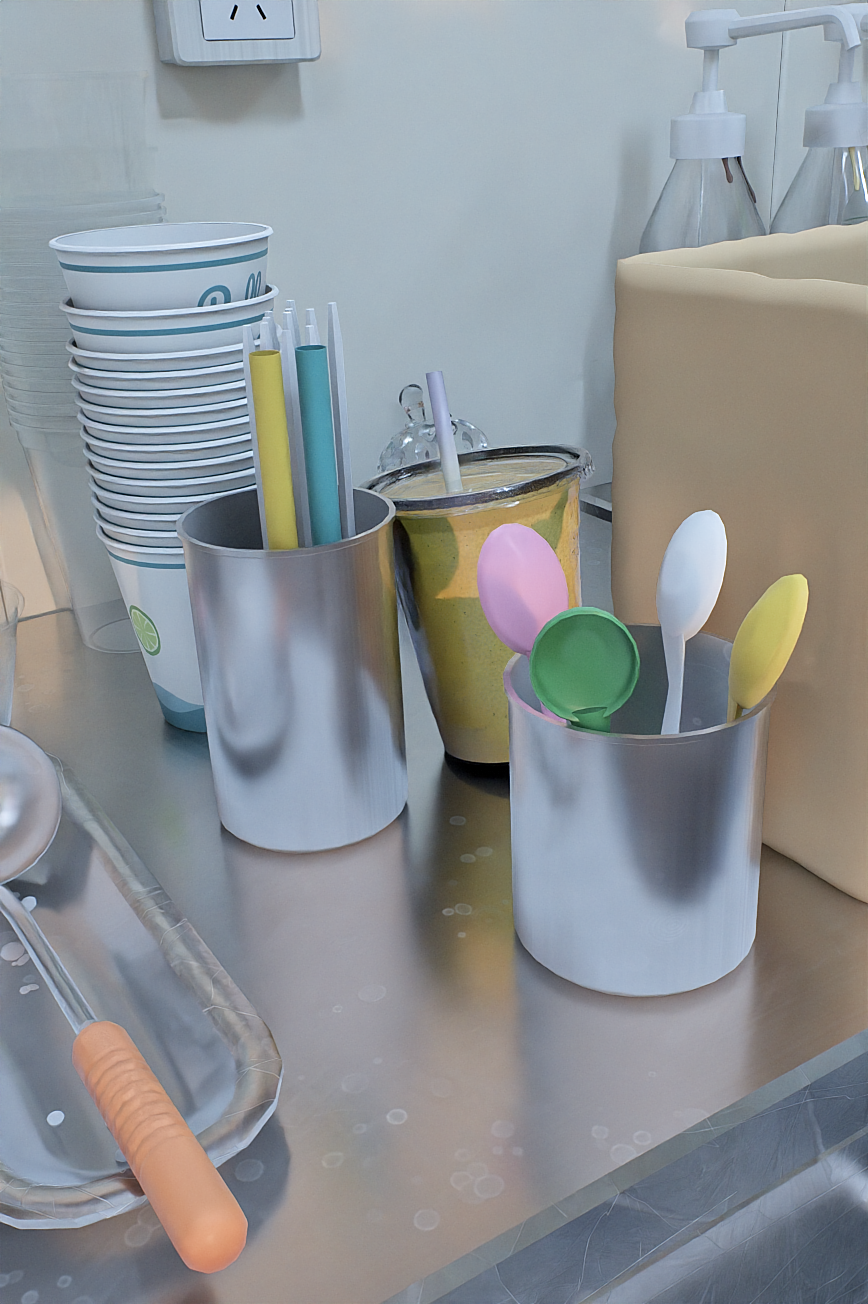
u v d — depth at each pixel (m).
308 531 0.478
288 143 0.740
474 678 0.525
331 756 0.479
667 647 0.437
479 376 0.862
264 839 0.496
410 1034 0.401
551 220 0.852
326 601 0.455
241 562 0.447
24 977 0.435
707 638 0.435
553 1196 0.342
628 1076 0.381
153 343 0.510
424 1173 0.351
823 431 0.414
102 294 0.508
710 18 0.761
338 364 0.471
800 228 0.972
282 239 0.757
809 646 0.443
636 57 0.847
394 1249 0.328
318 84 0.738
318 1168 0.354
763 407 0.433
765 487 0.442
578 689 0.378
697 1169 0.364
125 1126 0.325
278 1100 0.378
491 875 0.480
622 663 0.370
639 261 0.483
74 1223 0.319
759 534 0.450
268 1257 0.328
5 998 0.426
